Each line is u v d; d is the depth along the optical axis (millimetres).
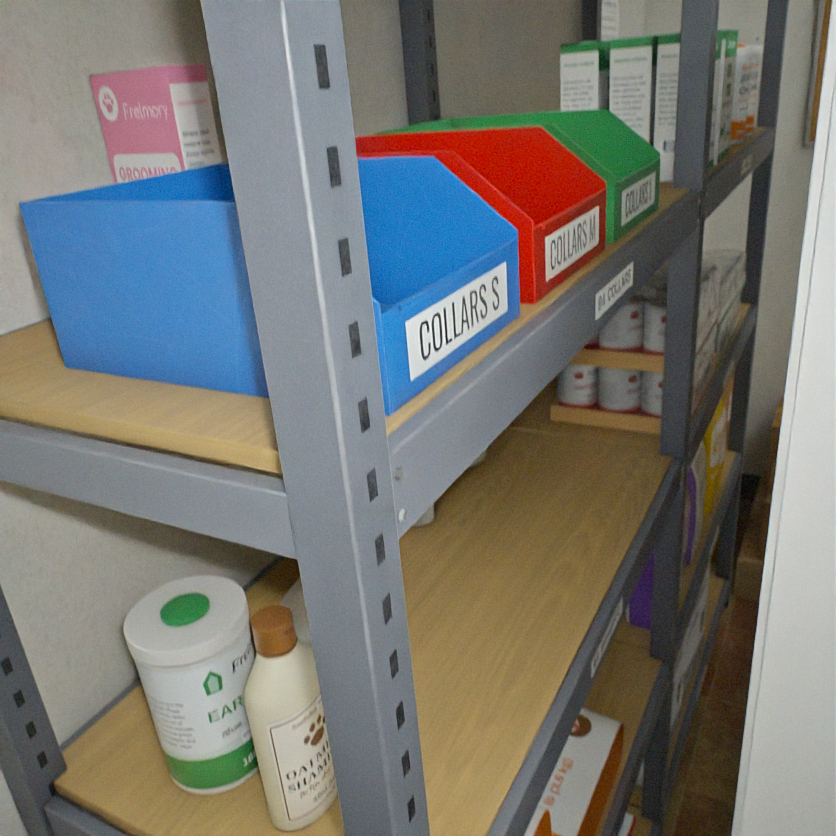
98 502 482
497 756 732
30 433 497
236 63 301
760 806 570
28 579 754
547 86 1774
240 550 1030
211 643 656
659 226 876
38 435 493
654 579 1353
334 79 315
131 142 696
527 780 707
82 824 718
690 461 1311
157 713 689
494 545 1056
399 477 407
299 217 316
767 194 1831
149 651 649
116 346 531
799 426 449
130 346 524
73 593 803
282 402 363
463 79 1411
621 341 1292
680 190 1068
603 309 716
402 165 591
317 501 378
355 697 425
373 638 405
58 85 715
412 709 459
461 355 511
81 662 824
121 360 535
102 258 503
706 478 1734
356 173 337
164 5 808
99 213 488
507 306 570
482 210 574
